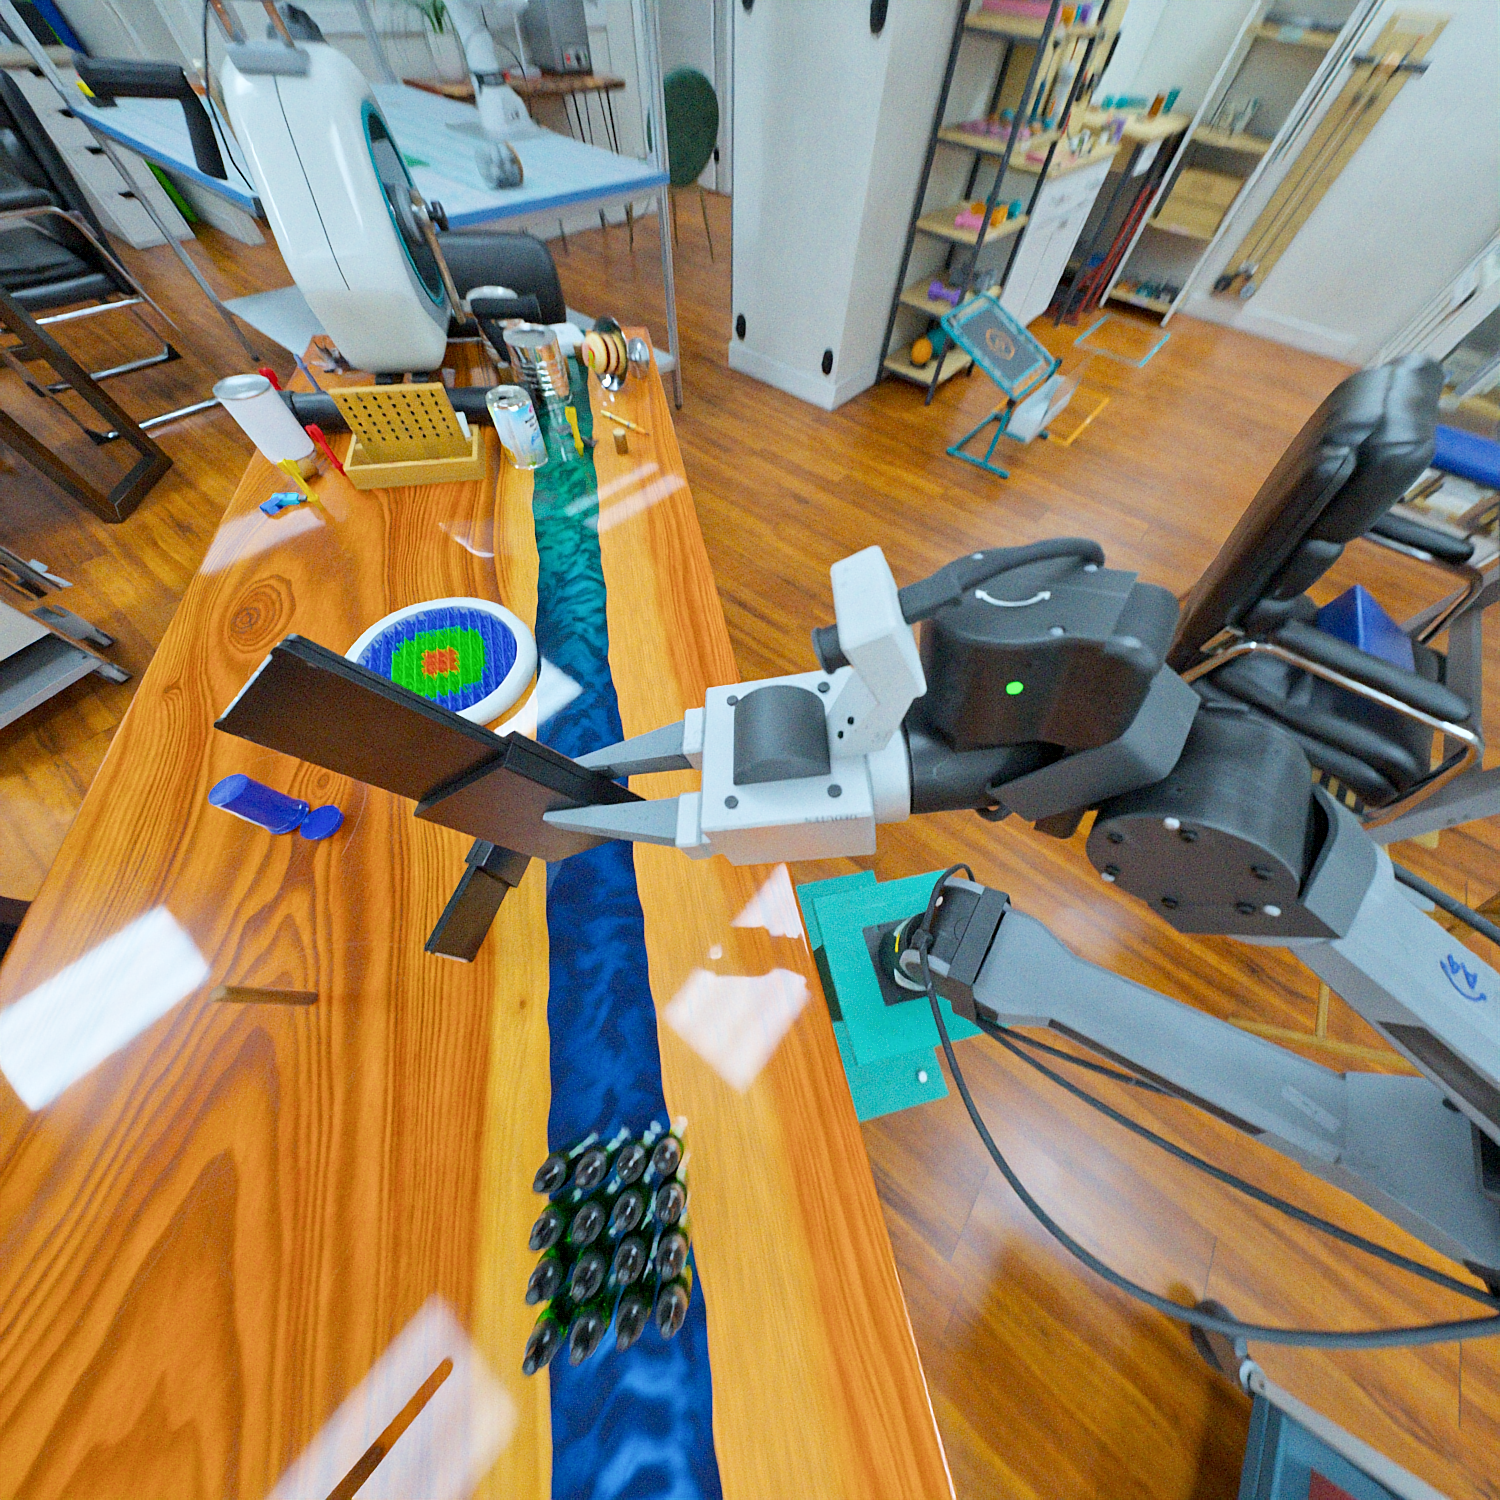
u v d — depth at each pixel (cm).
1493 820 155.3
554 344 96.0
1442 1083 17.7
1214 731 16.7
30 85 261.9
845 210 201.7
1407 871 19.1
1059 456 252.1
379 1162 41.1
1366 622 107.0
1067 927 130.1
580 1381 35.7
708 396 261.8
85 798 55.3
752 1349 37.0
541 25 286.4
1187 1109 110.9
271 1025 45.5
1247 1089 27.6
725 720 22.6
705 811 20.5
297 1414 34.2
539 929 51.1
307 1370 35.2
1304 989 125.7
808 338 244.7
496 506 85.7
